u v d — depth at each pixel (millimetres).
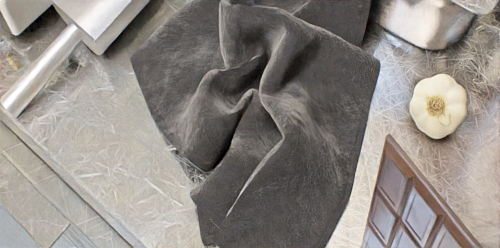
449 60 542
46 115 531
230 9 506
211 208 447
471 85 526
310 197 460
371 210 355
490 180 476
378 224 356
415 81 531
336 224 459
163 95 528
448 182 477
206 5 556
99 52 539
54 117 530
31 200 551
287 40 489
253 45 524
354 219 464
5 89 549
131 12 541
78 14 575
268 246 441
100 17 581
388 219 339
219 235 438
